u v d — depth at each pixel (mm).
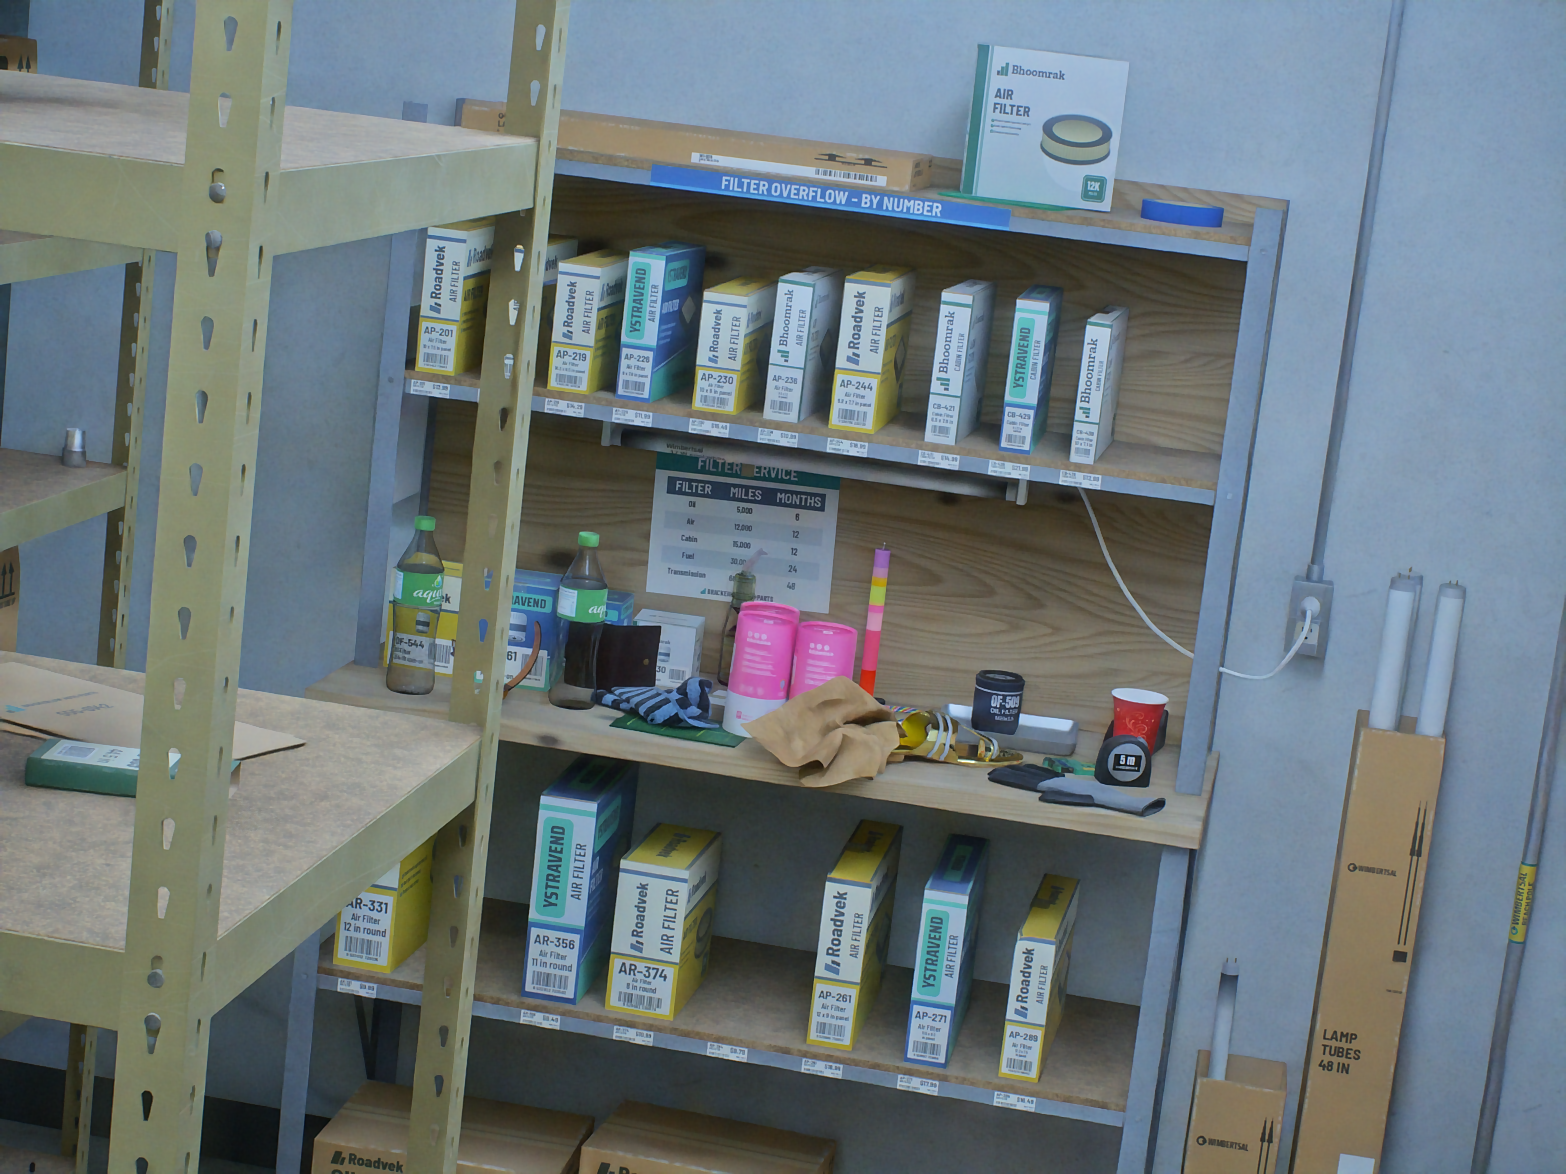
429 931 2329
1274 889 4677
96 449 4919
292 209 1701
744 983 4632
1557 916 4604
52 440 4930
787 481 4710
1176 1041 4742
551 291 4581
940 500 4672
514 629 4532
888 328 4382
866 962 4420
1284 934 4685
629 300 4421
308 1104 5029
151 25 3957
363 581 4552
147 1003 1713
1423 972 4655
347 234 1800
